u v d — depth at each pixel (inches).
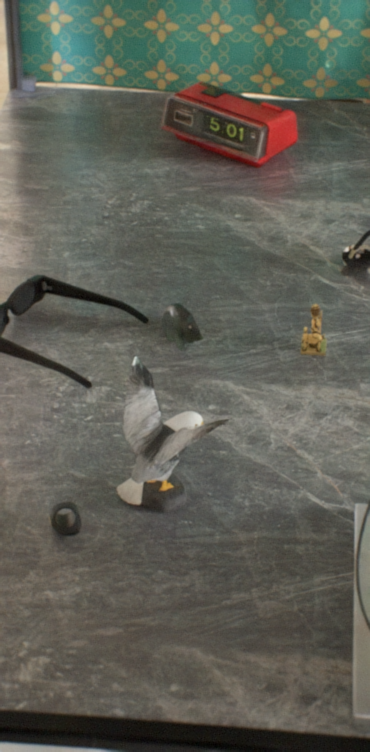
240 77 100.83
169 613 64.82
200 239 87.61
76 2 99.12
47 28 100.17
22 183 92.17
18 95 100.88
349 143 96.50
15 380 77.15
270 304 82.65
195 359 78.71
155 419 69.12
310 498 70.55
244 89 101.29
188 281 84.27
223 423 66.73
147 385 69.76
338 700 61.32
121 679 61.99
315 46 99.00
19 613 64.73
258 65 100.33
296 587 66.11
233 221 89.17
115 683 61.83
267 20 98.59
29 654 62.97
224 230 88.40
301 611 65.02
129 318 81.46
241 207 90.39
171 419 69.26
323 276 84.82
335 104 100.50
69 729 61.69
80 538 68.29
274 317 81.71
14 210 89.77
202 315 81.77
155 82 101.30
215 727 60.38
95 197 91.05
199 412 75.34
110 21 99.50
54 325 80.88
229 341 79.97
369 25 98.39
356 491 70.98
